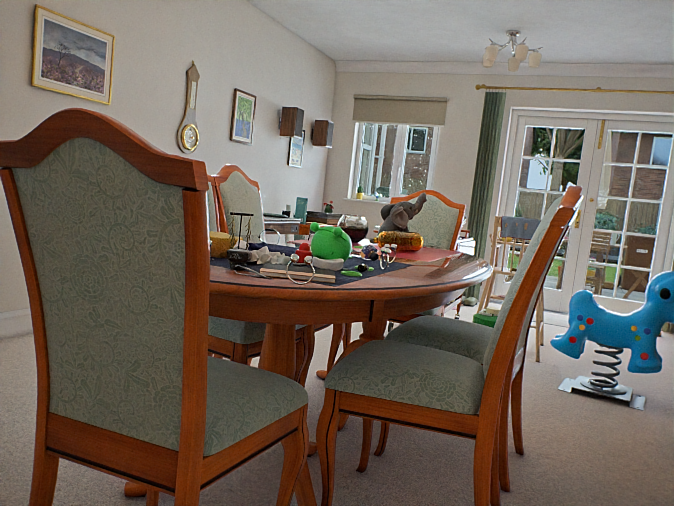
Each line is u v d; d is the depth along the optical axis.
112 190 0.978
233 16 4.668
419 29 5.078
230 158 4.910
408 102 6.341
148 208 0.963
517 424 2.316
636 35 4.621
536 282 1.403
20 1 2.949
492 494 1.839
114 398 1.111
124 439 1.109
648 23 4.324
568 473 2.200
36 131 0.985
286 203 5.979
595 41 4.883
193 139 4.369
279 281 1.308
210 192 2.439
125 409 1.105
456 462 2.190
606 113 5.740
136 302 1.039
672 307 3.024
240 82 4.892
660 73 5.412
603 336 3.181
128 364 1.080
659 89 5.432
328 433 1.577
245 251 1.410
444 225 3.218
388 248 1.721
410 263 2.025
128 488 1.705
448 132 6.212
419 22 4.884
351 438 2.306
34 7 3.026
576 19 4.404
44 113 3.170
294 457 1.445
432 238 3.224
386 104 6.439
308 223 5.757
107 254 1.032
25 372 2.645
